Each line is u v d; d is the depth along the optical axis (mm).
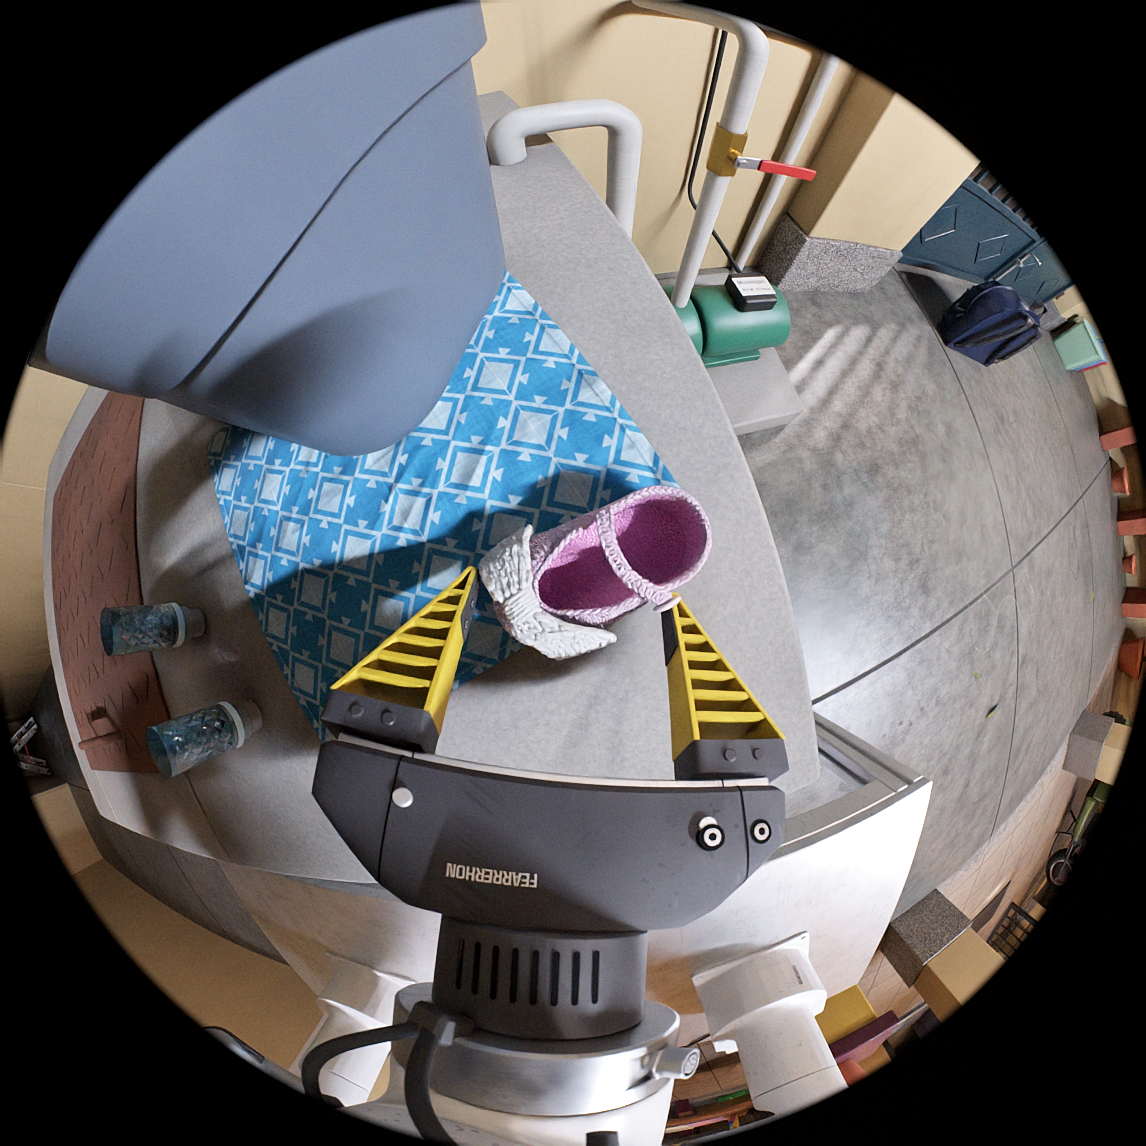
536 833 89
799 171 200
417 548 204
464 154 82
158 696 211
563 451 200
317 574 206
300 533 207
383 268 91
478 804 92
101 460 220
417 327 128
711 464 198
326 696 206
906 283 716
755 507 197
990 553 706
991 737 695
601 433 200
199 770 214
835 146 267
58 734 956
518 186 204
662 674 199
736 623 197
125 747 215
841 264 601
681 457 199
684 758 124
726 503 198
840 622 734
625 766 199
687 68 178
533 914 72
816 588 738
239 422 137
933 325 713
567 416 200
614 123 170
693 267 413
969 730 704
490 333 203
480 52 135
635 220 558
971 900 662
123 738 215
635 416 200
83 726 228
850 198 369
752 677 196
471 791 95
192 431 216
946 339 691
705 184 264
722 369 671
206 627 213
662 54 154
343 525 206
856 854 233
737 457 197
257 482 210
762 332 551
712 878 82
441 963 60
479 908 72
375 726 109
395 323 114
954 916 489
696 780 115
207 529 213
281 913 259
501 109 207
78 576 224
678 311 516
